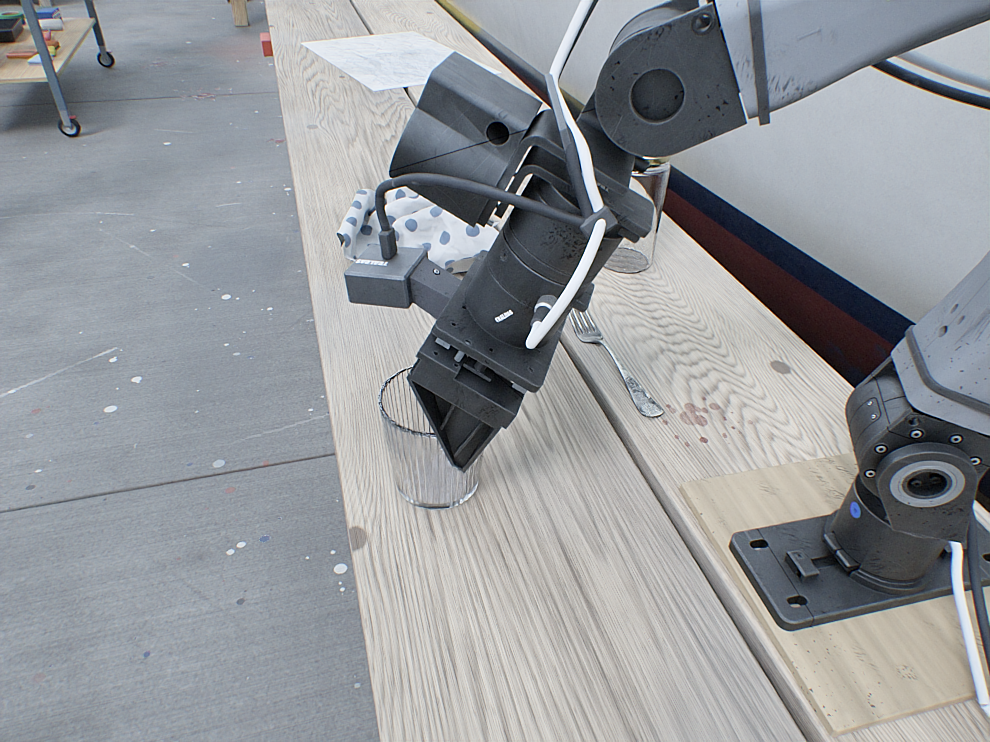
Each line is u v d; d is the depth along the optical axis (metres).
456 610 0.465
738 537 0.495
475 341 0.408
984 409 0.369
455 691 0.422
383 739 0.399
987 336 0.352
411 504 0.537
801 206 1.244
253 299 1.942
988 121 0.840
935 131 0.913
